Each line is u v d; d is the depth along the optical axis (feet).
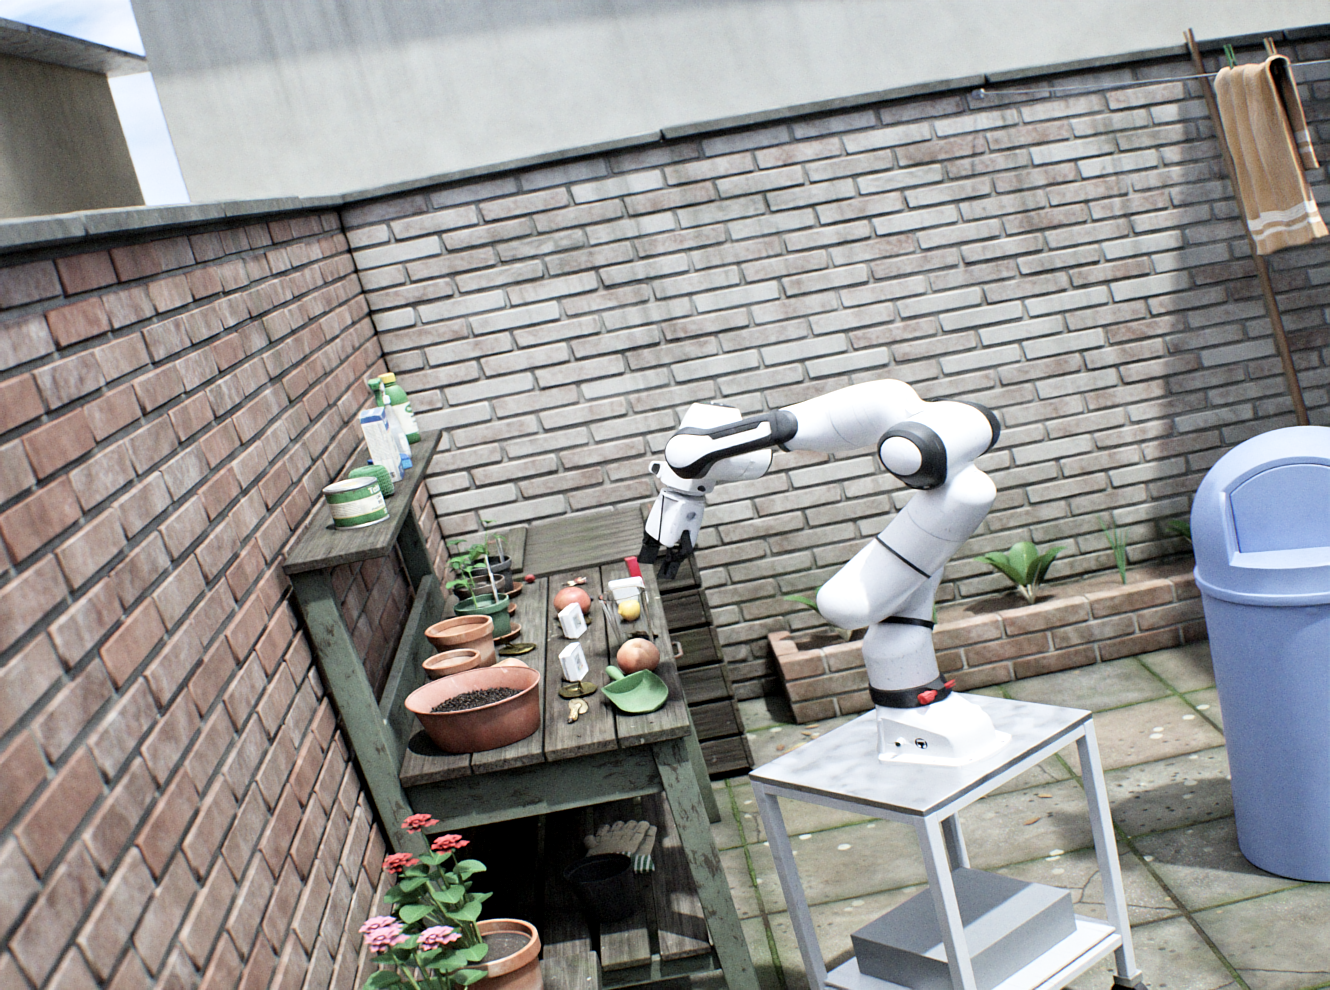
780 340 15.369
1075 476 15.901
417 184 14.706
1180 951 9.925
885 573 8.282
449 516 15.701
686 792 9.262
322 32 18.099
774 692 16.345
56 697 5.263
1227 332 15.548
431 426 15.428
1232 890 10.547
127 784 5.611
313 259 12.831
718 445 8.529
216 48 18.079
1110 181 15.088
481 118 18.479
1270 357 15.662
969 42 18.490
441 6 18.090
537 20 18.193
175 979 5.431
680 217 15.006
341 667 8.953
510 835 11.825
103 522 6.174
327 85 18.276
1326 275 15.437
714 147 14.833
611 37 18.291
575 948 9.838
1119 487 15.955
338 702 9.009
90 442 6.283
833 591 8.339
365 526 9.324
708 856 9.384
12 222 5.750
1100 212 15.167
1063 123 14.919
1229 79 8.928
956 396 15.620
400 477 10.650
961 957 8.291
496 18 18.162
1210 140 15.036
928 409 8.030
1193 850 11.251
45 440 5.781
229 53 18.105
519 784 9.251
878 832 12.687
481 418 15.431
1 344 5.597
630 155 14.821
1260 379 15.720
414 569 12.766
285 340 10.896
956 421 7.888
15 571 5.231
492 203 14.871
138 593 6.379
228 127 18.346
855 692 15.341
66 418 6.074
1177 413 15.775
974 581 16.129
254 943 6.474
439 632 10.904
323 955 7.329
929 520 8.041
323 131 18.423
